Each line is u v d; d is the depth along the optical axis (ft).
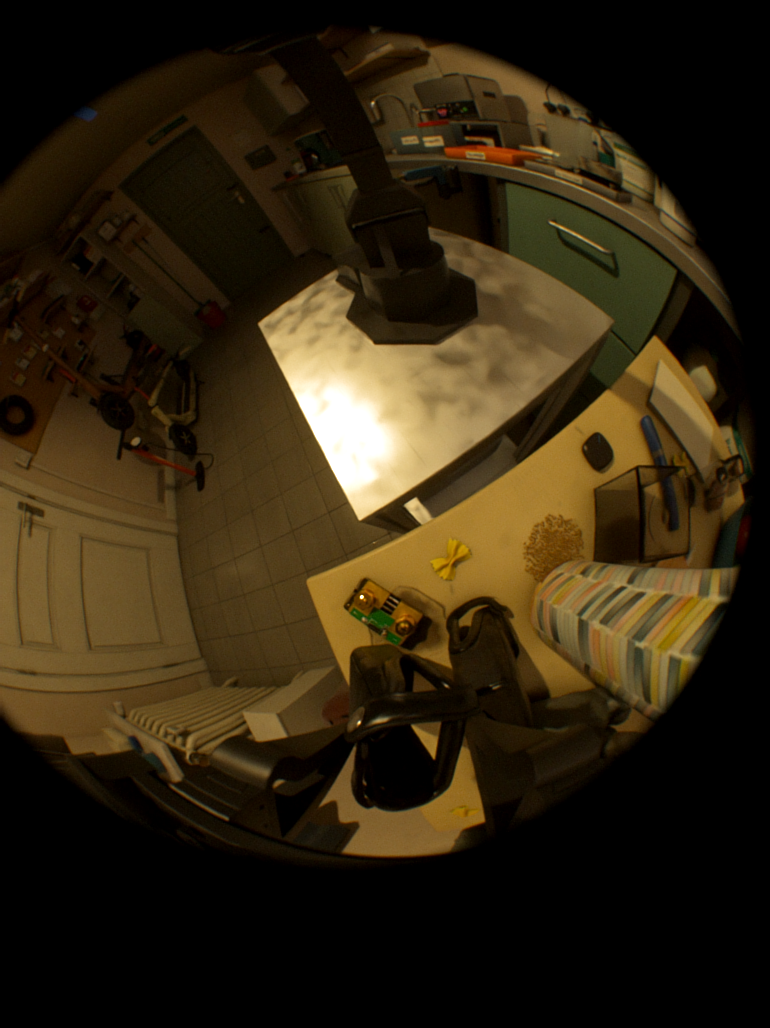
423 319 0.972
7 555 1.178
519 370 0.742
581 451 0.573
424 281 0.813
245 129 2.972
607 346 0.936
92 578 2.476
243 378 5.728
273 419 4.697
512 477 0.669
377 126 2.052
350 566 0.791
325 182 2.738
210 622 3.595
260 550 3.744
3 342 1.502
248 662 3.025
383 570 0.741
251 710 1.517
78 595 2.061
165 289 6.759
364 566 0.772
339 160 2.968
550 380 0.673
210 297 7.875
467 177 1.909
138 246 4.830
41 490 2.183
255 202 5.495
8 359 1.777
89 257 3.686
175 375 7.557
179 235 5.422
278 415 4.679
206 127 2.409
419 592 0.667
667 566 0.222
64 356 3.312
